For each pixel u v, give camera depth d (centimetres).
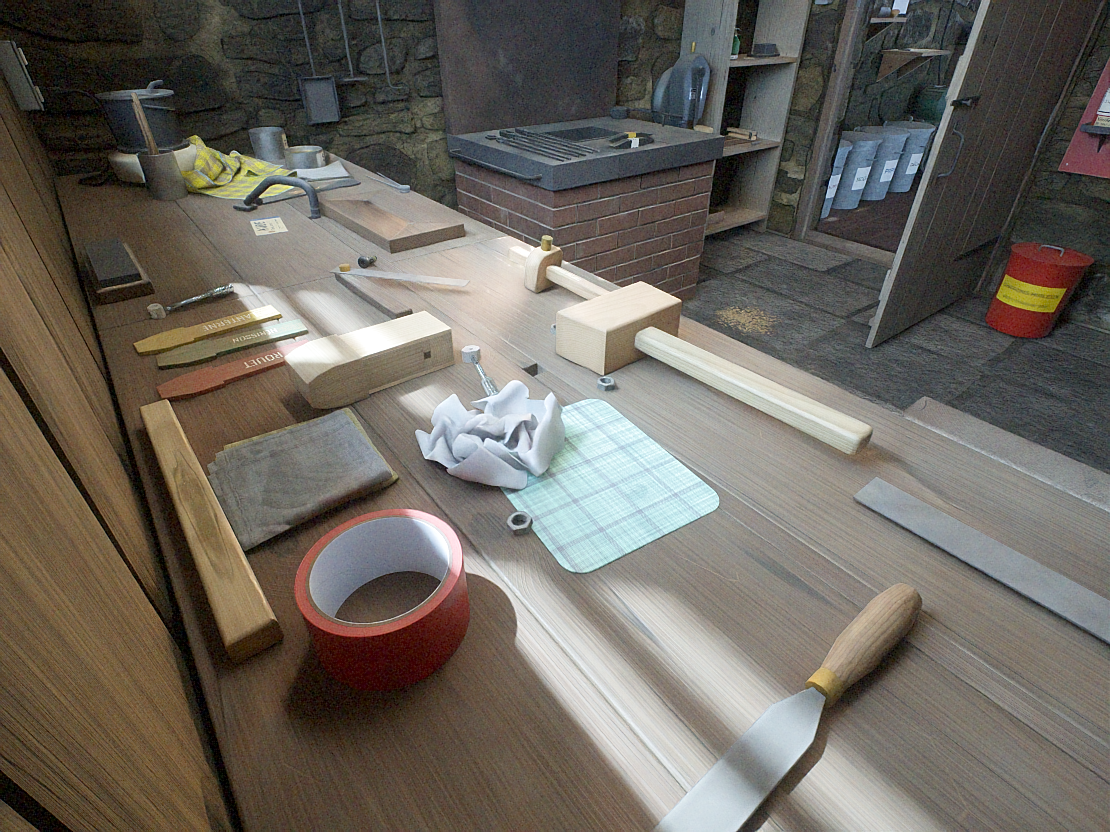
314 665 38.3
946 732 34.9
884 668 38.3
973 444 58.0
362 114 233.5
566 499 51.0
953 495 51.9
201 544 43.5
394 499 51.2
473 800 31.9
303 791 32.2
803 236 371.5
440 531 40.4
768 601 42.6
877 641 37.1
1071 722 35.5
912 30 439.8
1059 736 34.8
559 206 219.3
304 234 109.6
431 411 62.2
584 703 36.3
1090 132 238.4
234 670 38.0
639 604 42.3
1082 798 32.1
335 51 217.4
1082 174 256.9
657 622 41.1
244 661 38.5
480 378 67.7
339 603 41.9
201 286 89.3
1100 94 241.5
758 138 357.4
